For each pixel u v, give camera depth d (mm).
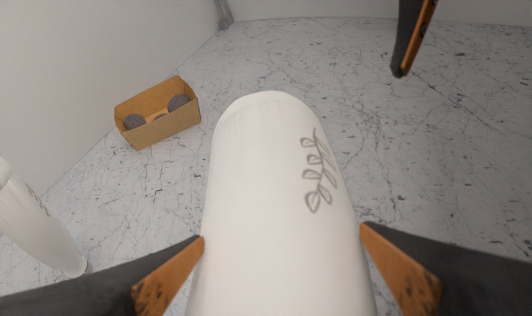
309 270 65
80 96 702
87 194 642
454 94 252
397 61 53
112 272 74
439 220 205
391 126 311
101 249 511
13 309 55
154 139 618
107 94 735
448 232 191
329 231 72
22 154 682
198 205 455
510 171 156
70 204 652
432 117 266
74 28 636
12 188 350
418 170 252
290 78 513
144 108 708
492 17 227
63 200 677
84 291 61
